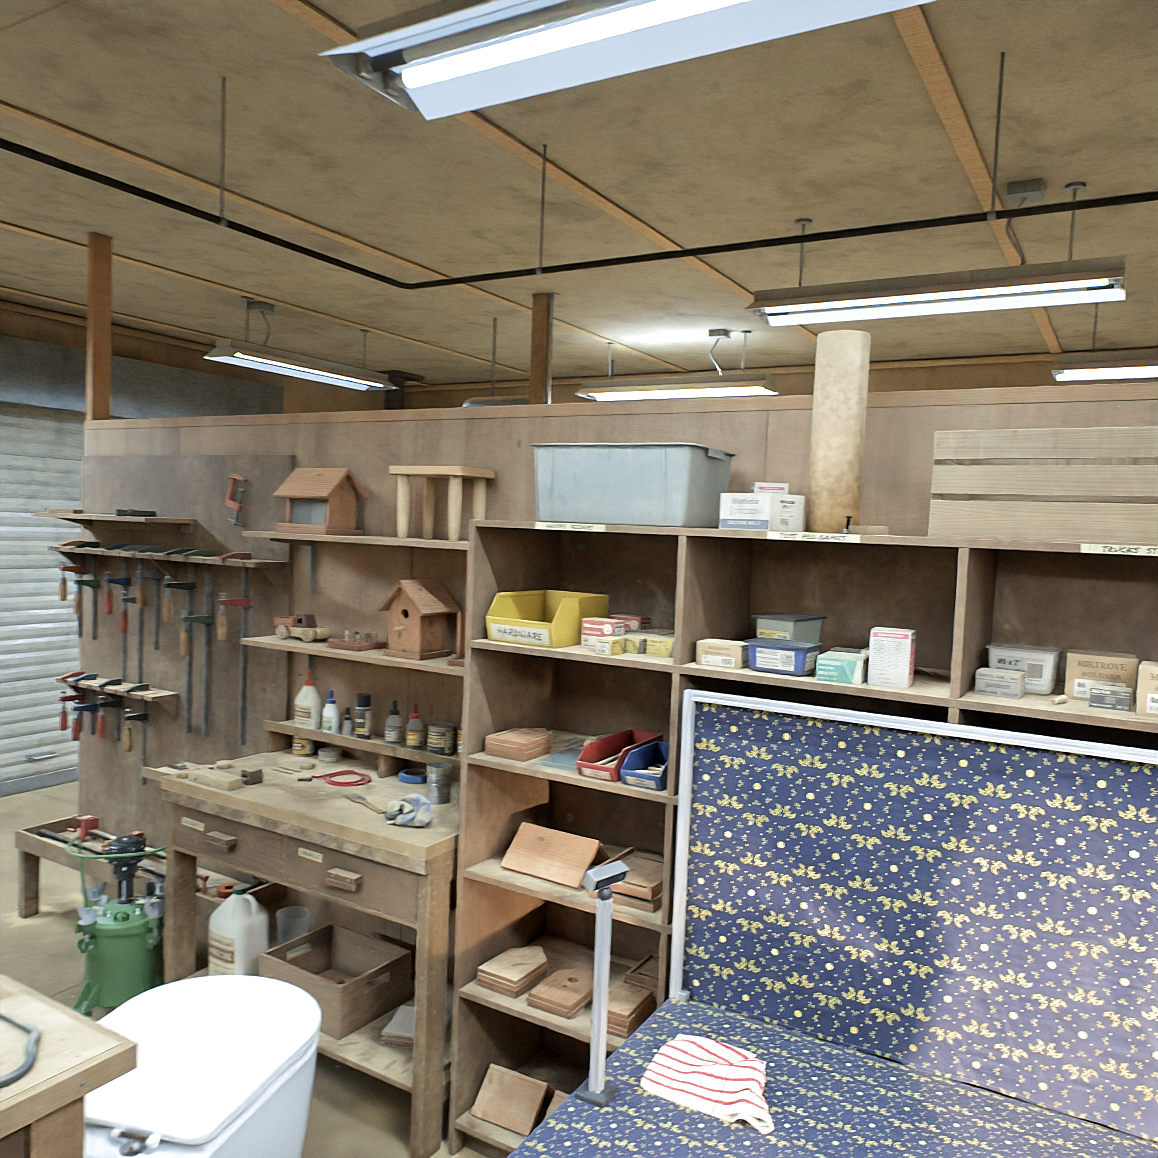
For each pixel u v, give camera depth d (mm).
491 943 2678
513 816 2732
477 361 6906
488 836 2631
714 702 2016
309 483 3155
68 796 5641
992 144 2777
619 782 2322
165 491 3796
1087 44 2202
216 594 3657
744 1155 1573
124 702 3977
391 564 3221
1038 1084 1745
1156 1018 1646
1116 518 1781
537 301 4811
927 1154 1595
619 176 3150
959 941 1808
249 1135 1891
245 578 3494
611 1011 2355
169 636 3811
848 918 1912
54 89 2663
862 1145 1611
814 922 1948
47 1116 1490
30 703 5693
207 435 3683
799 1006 1966
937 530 1961
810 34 2207
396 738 3131
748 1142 1607
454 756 3034
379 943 3075
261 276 4677
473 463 3030
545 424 2887
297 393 7405
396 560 3209
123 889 3218
